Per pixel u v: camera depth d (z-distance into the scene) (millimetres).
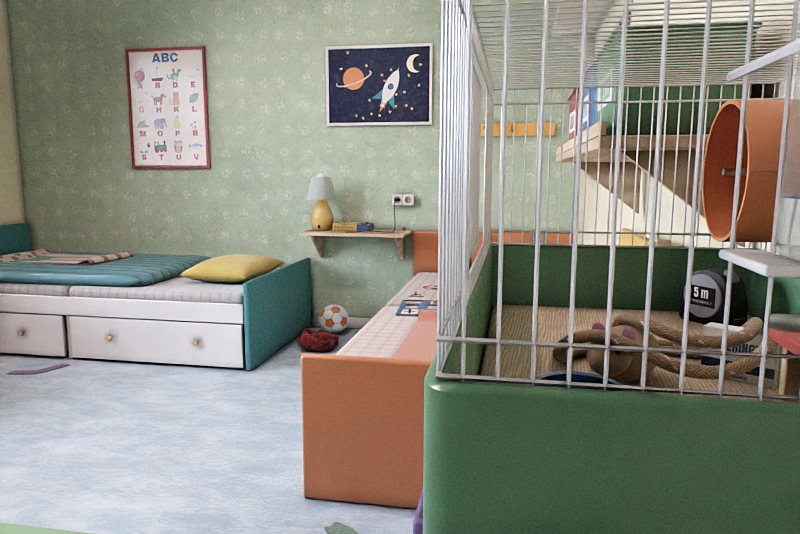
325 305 3865
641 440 271
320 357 1747
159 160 3923
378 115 3624
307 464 1800
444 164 296
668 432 268
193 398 2635
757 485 264
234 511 1753
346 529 1660
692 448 267
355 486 1782
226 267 3189
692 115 788
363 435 1754
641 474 273
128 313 3071
